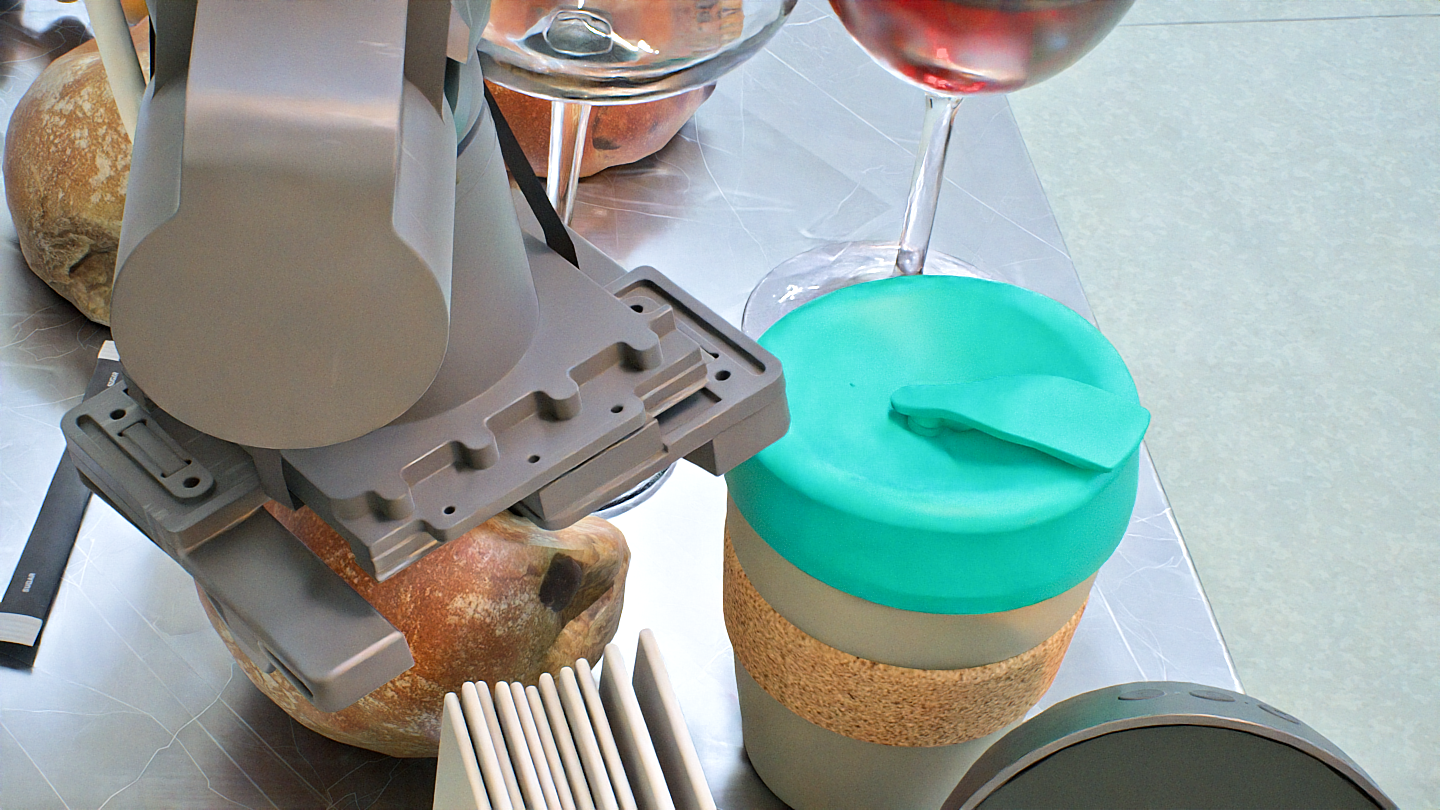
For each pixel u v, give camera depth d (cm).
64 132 98.6
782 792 90.5
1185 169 245.9
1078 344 85.9
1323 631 216.8
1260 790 76.2
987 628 83.8
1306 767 76.1
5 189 100.5
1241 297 237.3
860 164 108.9
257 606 75.6
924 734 86.4
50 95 99.3
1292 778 76.1
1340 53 256.9
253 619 75.3
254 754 90.3
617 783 75.4
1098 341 86.0
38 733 90.1
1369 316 237.3
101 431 79.7
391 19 65.2
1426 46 258.5
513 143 76.6
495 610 84.7
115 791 89.0
